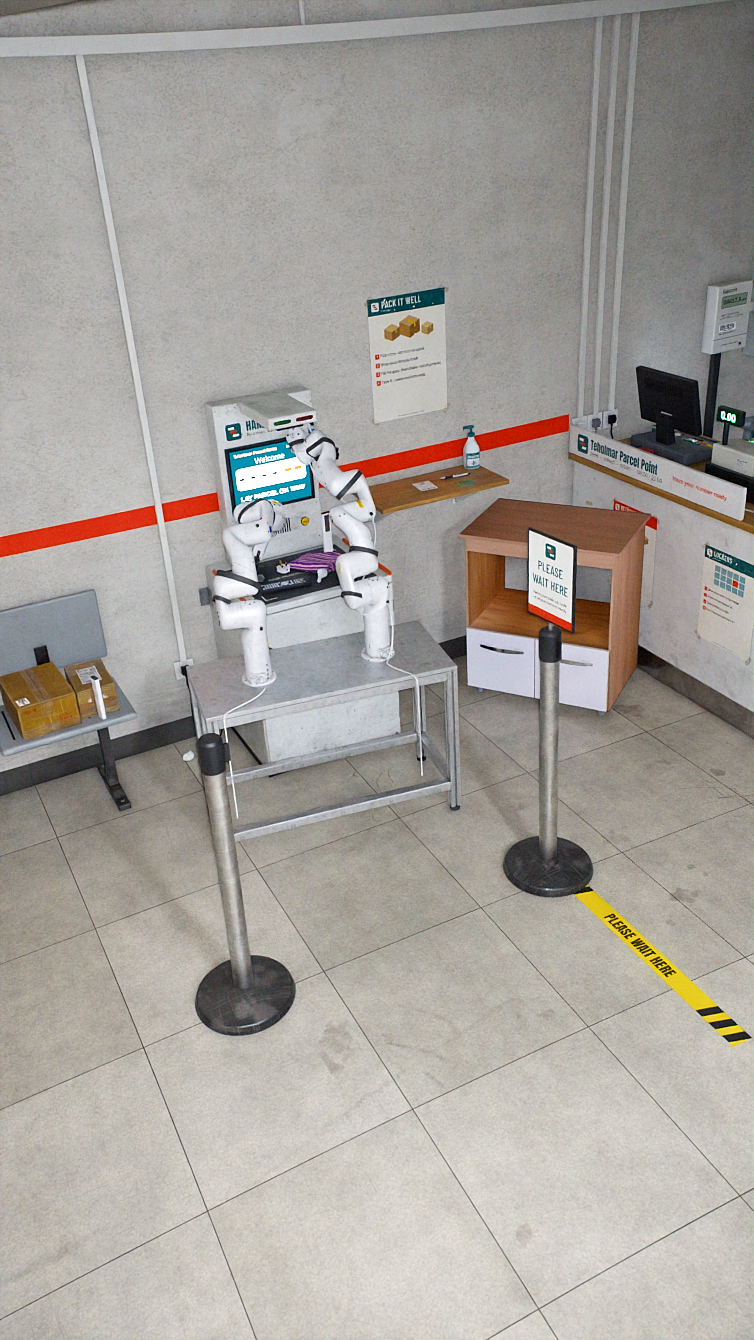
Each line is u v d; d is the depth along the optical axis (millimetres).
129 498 4438
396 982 3606
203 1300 2771
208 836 4350
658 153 4904
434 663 4123
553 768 3821
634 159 4862
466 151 4509
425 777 4607
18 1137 3211
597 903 3874
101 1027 3533
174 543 4598
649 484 4845
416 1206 2935
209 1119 3205
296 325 4467
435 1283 2765
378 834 4288
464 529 4860
